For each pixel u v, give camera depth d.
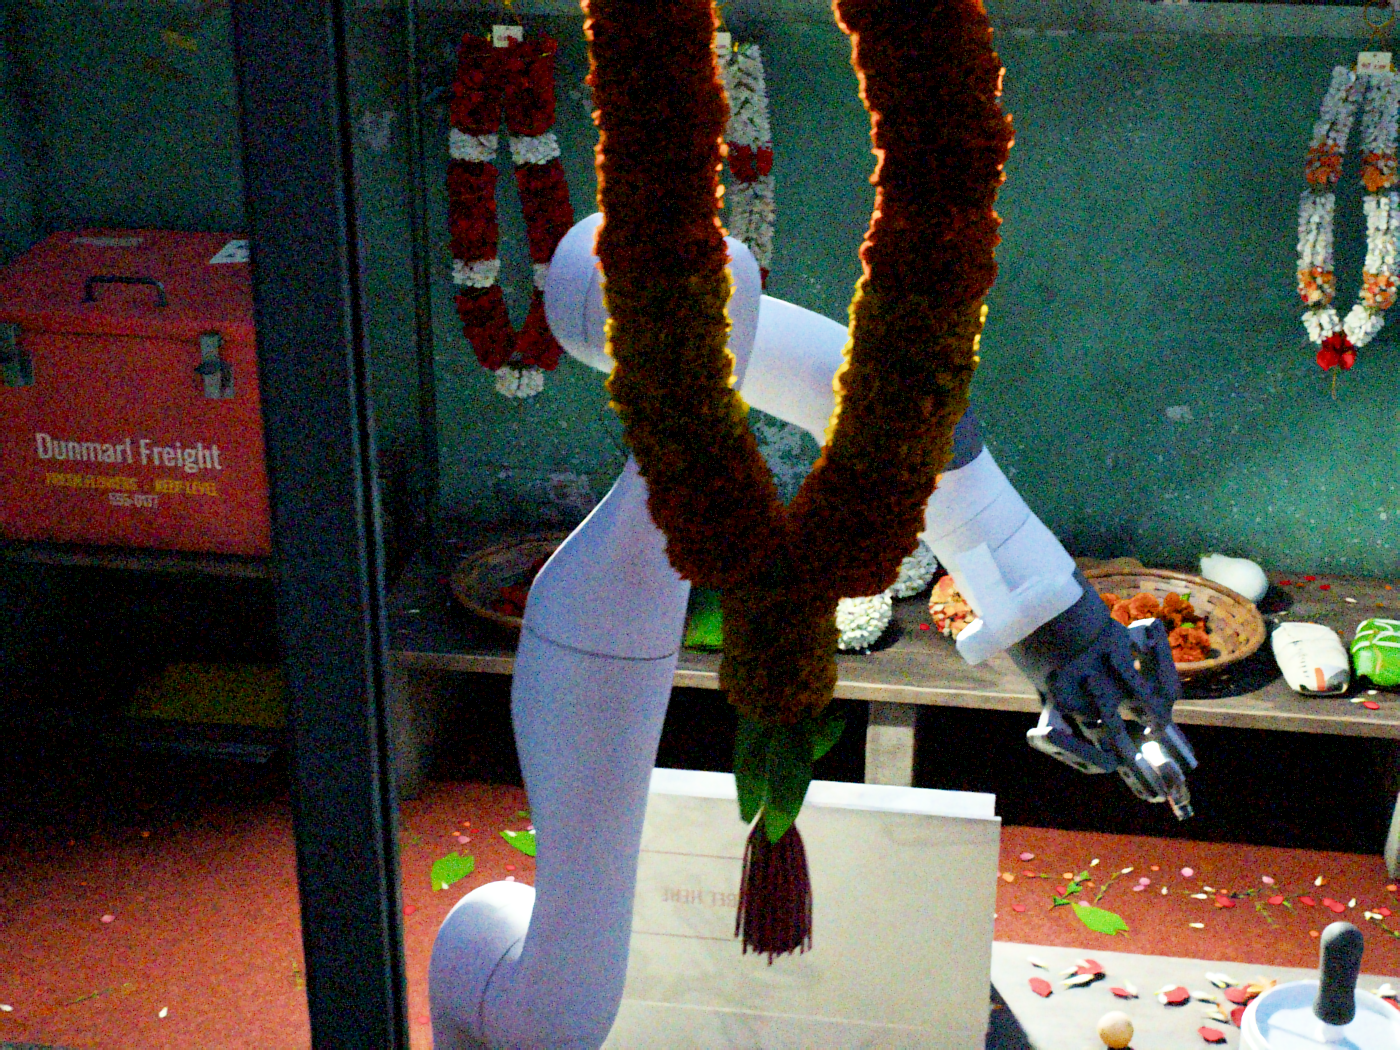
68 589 4.013
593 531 1.282
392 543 3.911
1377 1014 1.790
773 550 0.946
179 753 3.672
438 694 3.649
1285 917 3.246
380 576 1.062
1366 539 3.638
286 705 1.060
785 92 3.498
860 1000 1.667
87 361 3.315
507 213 3.644
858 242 3.574
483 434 3.803
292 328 0.984
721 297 0.900
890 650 3.419
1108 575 3.541
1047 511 3.702
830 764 3.643
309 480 1.012
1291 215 3.454
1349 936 1.717
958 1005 1.655
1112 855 3.396
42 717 3.536
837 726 0.981
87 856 3.395
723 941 1.656
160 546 3.424
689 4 0.842
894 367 0.887
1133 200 3.481
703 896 1.634
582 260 1.264
